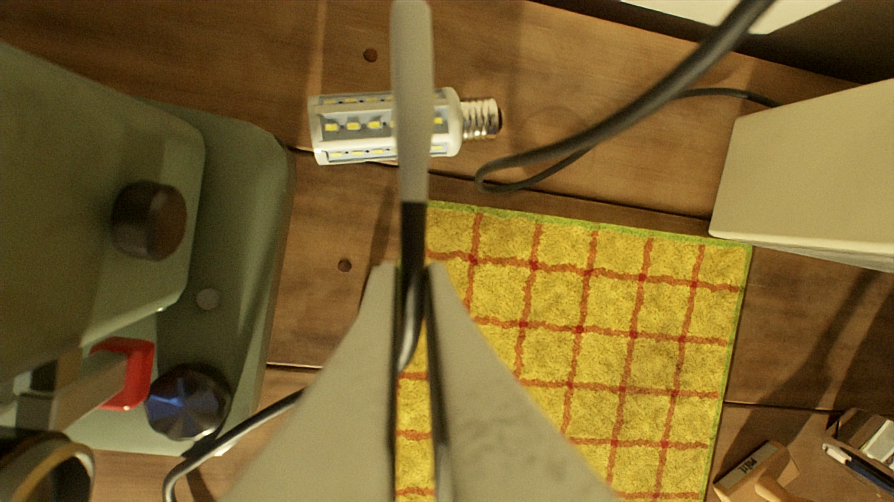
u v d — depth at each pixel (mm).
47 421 139
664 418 311
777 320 322
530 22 265
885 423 296
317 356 270
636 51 278
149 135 146
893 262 219
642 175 290
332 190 259
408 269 101
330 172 258
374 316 89
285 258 260
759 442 334
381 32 252
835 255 244
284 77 247
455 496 58
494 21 262
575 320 291
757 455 325
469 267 274
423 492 288
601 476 309
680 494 322
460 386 73
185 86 240
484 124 238
